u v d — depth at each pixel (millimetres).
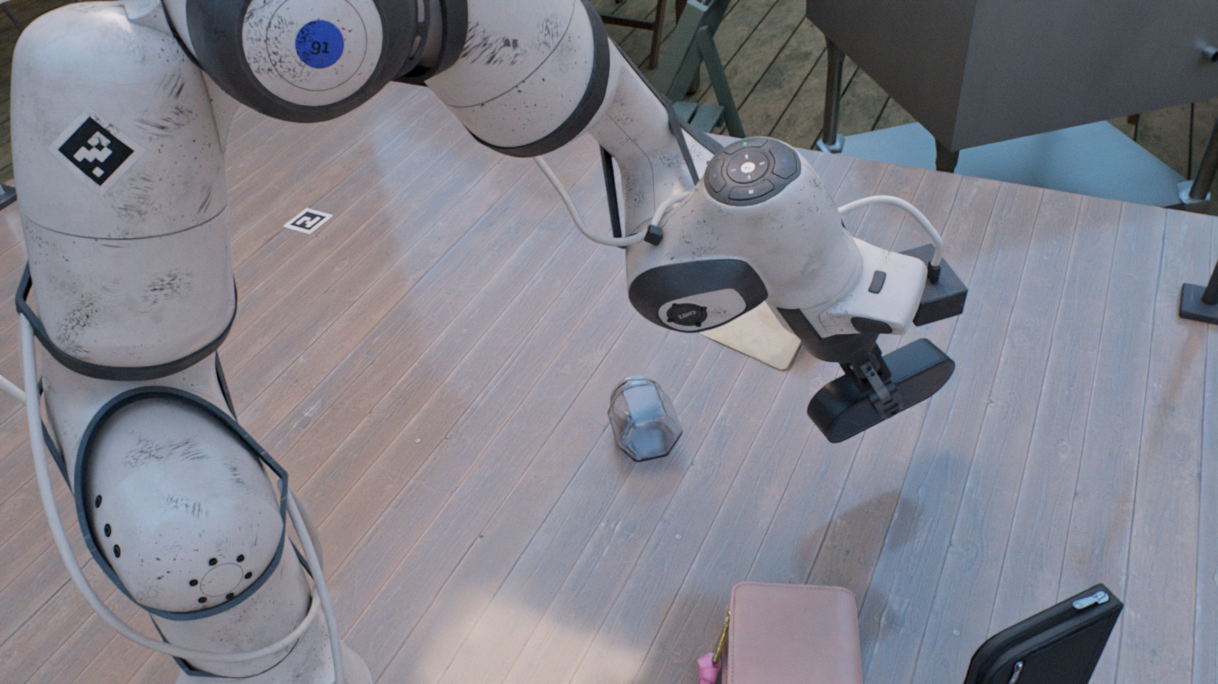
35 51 494
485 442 1126
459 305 1323
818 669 846
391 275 1387
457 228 1465
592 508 1041
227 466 607
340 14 470
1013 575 940
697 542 997
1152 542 957
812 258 752
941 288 854
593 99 631
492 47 578
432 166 1609
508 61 586
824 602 896
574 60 610
